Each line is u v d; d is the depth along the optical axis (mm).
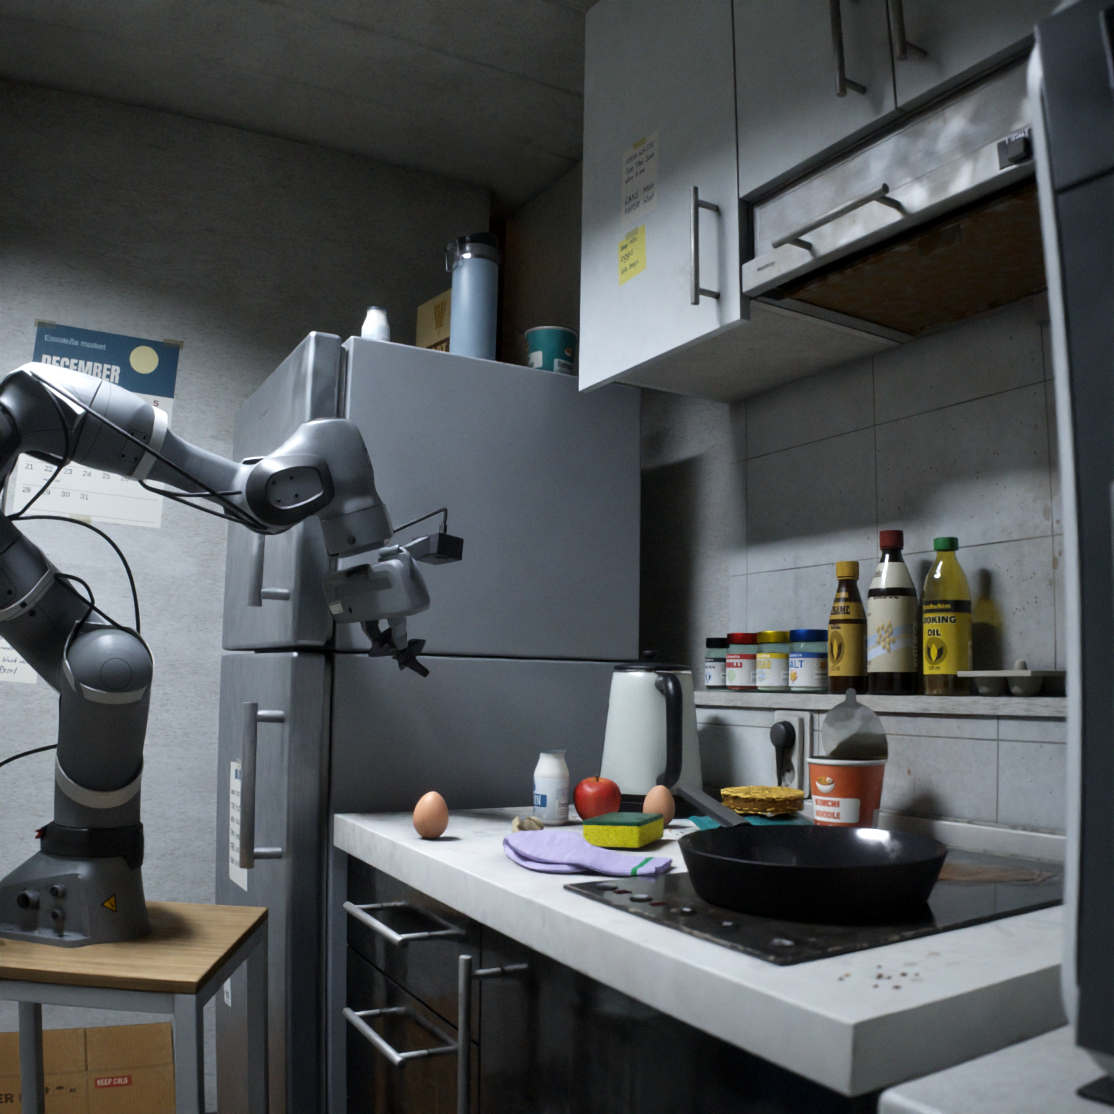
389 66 1964
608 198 1601
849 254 1222
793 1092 606
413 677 1529
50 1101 1800
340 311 2290
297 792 1424
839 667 1407
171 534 2063
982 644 1294
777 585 1658
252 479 1266
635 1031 761
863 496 1503
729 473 1789
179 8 1742
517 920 899
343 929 1438
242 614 1756
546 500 1670
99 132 2034
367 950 1298
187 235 2122
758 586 1700
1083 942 462
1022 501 1254
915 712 1244
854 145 1147
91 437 1171
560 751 1347
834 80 1151
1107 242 477
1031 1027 627
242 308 2174
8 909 1158
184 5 1734
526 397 1666
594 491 1718
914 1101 476
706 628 1825
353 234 2320
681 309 1404
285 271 2230
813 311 1332
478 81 2022
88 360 1999
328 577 1393
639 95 1539
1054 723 1061
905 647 1324
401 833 1232
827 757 1247
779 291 1307
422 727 1529
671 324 1423
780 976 642
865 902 773
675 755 1383
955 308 1304
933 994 592
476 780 1566
